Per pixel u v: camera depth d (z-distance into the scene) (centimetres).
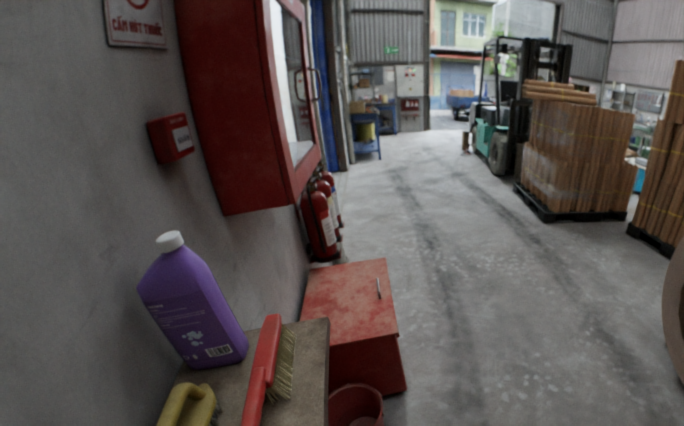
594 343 179.1
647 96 748.9
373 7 577.5
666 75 680.1
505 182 430.6
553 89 288.1
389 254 247.9
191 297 34.9
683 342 148.7
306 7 127.0
